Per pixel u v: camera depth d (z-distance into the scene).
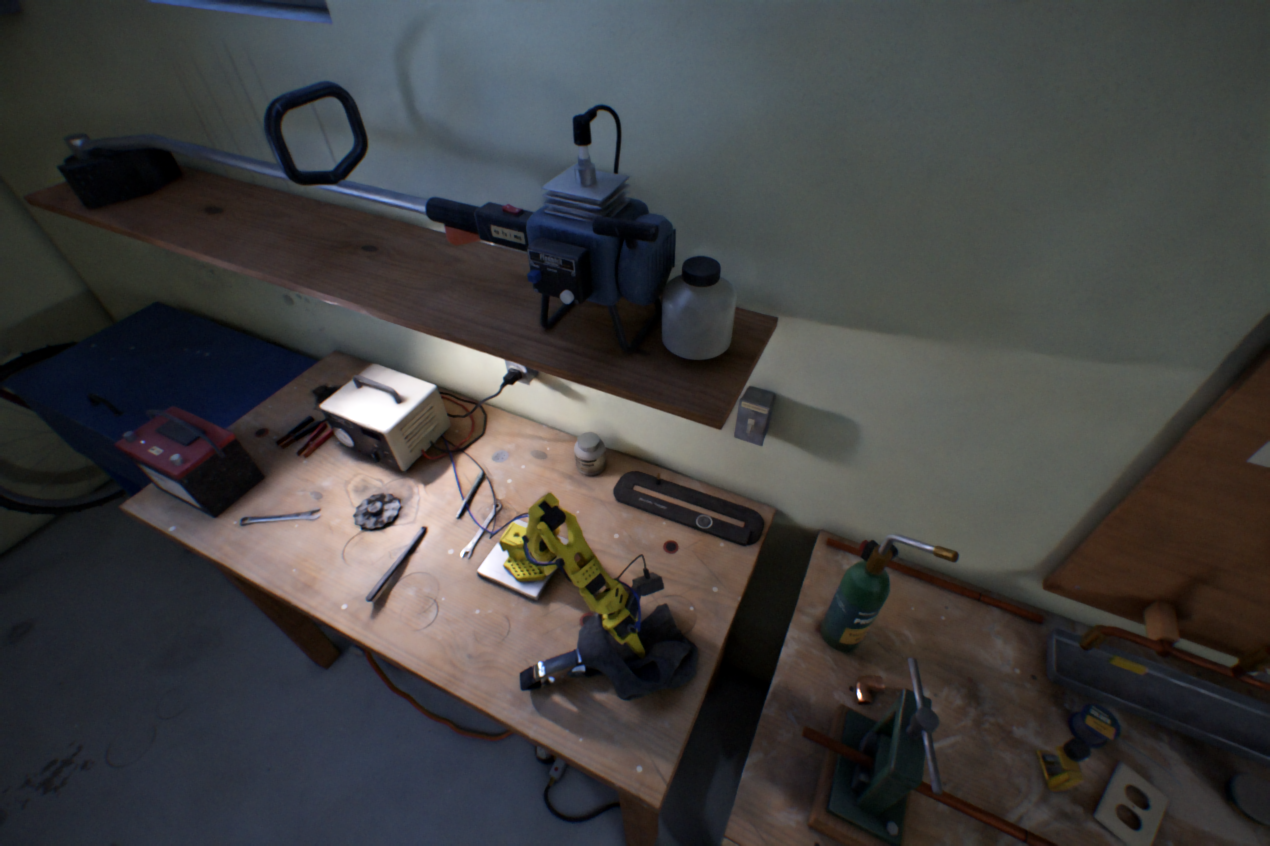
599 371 0.835
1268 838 0.865
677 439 1.275
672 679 0.984
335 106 1.080
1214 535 0.850
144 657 1.945
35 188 1.860
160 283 1.914
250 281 1.645
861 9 0.649
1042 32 0.596
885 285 0.843
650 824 1.277
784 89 0.734
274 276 1.022
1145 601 0.981
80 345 1.742
